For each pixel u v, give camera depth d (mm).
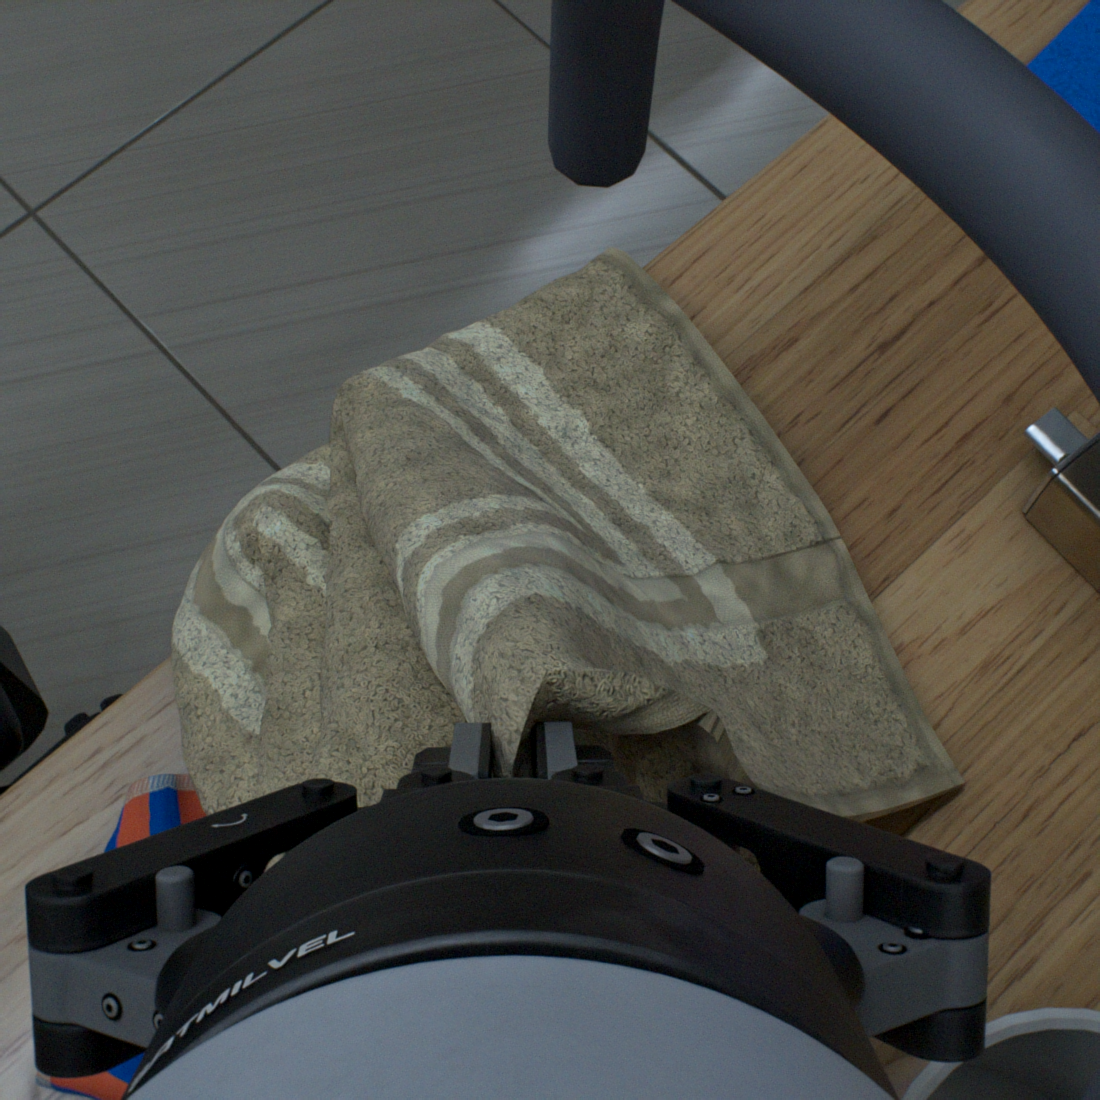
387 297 1328
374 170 1375
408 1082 90
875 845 214
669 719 294
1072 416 465
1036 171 57
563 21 82
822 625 426
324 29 1431
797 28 62
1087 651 438
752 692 392
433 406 425
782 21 63
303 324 1319
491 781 157
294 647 399
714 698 375
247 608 419
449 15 1438
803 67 63
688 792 239
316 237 1350
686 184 1372
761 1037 103
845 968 181
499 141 1387
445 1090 88
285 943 127
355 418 419
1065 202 57
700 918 129
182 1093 100
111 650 1213
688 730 304
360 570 390
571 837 140
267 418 1286
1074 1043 328
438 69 1415
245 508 424
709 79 1413
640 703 292
